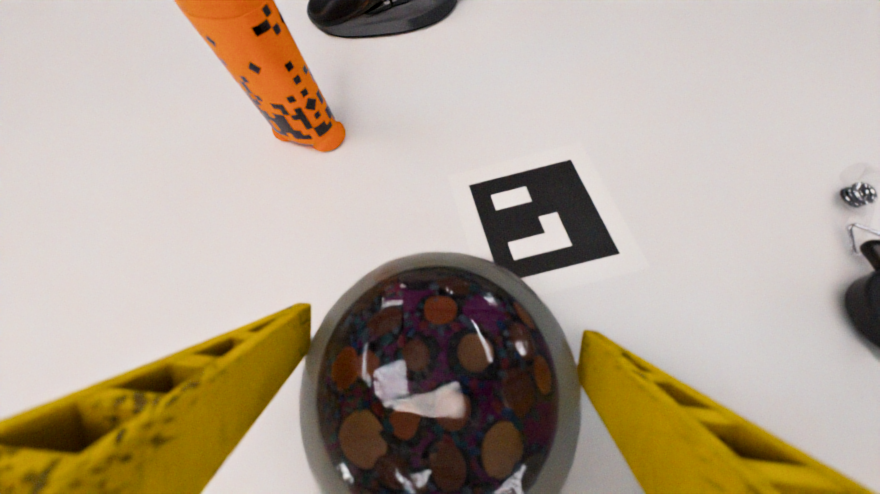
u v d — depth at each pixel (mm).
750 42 171
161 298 150
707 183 141
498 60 189
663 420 56
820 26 170
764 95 156
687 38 178
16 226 180
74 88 230
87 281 159
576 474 104
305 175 170
